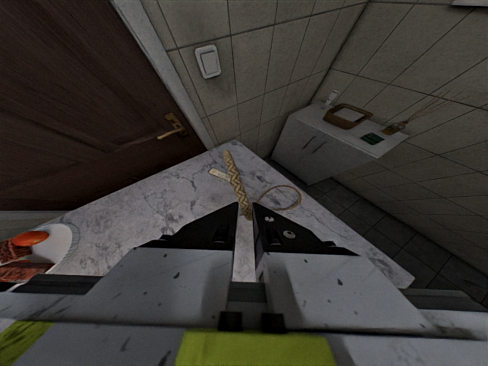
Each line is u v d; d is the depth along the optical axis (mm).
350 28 565
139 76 330
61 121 326
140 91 358
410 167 791
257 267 57
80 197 567
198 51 344
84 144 398
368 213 1191
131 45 280
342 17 497
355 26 562
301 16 414
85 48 257
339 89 770
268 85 594
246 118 717
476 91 469
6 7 189
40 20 210
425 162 721
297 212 411
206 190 470
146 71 329
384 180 975
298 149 1013
